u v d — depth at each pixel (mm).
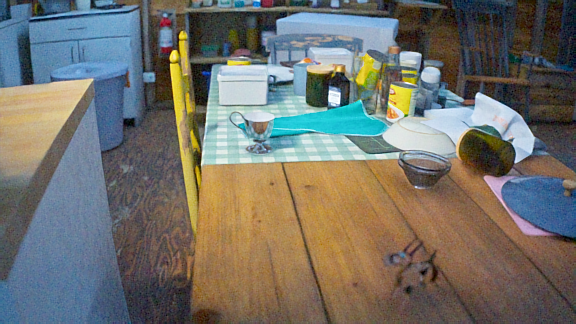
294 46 2008
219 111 1304
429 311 557
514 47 4174
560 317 529
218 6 3377
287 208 799
